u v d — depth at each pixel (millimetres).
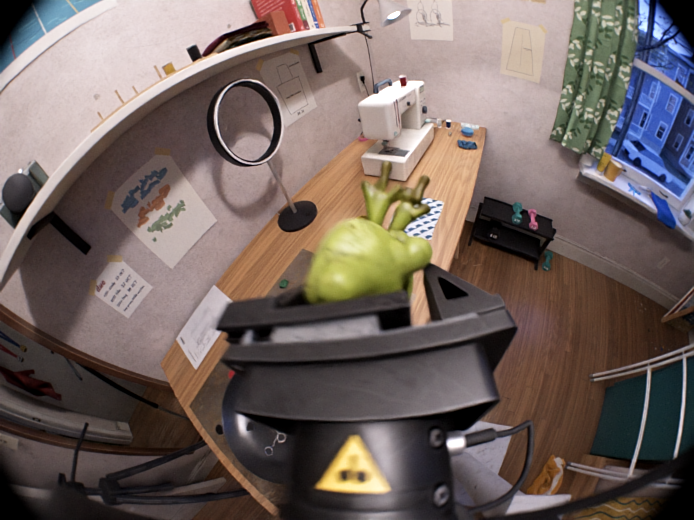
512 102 693
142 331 463
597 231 783
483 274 1208
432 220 589
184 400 427
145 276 449
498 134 877
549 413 631
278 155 716
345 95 860
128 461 362
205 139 476
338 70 753
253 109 554
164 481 511
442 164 740
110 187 303
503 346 56
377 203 207
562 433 530
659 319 460
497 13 381
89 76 137
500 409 755
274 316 82
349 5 581
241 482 287
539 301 993
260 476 261
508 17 368
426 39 668
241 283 623
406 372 54
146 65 239
